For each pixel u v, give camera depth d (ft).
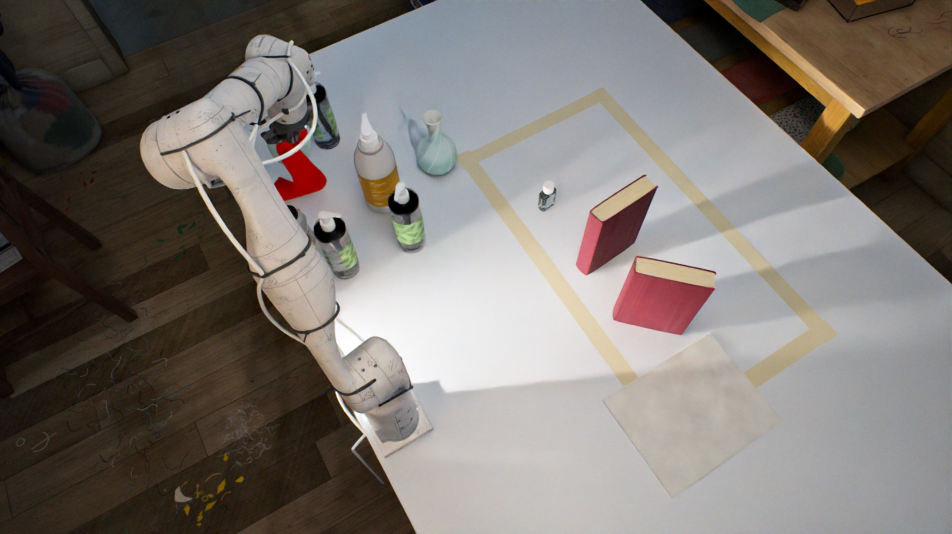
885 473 3.840
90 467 6.473
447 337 4.339
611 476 3.873
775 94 7.652
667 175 4.942
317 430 6.591
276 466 6.426
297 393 6.791
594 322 4.363
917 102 7.415
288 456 6.473
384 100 5.393
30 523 6.225
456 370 4.224
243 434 6.595
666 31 5.704
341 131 5.241
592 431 4.007
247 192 2.498
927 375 4.125
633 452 3.938
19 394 6.866
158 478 6.400
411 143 5.161
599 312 4.399
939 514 3.723
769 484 3.827
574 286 4.500
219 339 7.112
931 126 7.009
